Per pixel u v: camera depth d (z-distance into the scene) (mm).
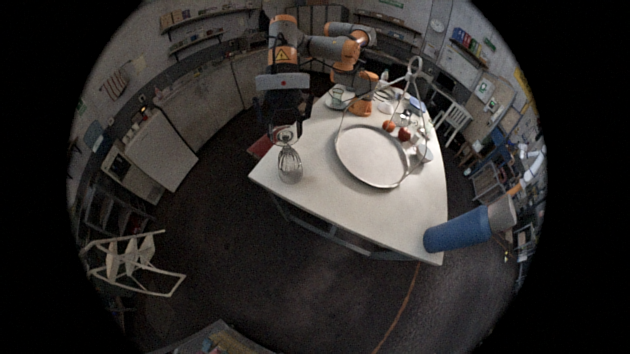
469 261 628
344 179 408
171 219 990
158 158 814
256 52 1283
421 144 444
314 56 250
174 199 1114
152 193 954
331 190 390
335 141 462
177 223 978
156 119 647
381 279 788
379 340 458
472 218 136
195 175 1281
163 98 813
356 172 417
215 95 1221
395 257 480
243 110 1850
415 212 345
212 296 676
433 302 539
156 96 740
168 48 487
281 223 1051
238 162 1360
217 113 1391
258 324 599
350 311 671
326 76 2677
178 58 710
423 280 706
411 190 385
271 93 245
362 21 1342
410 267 801
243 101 1664
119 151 411
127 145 464
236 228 1014
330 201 373
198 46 829
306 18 1456
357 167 427
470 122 1196
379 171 420
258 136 1555
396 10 757
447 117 1383
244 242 959
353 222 341
